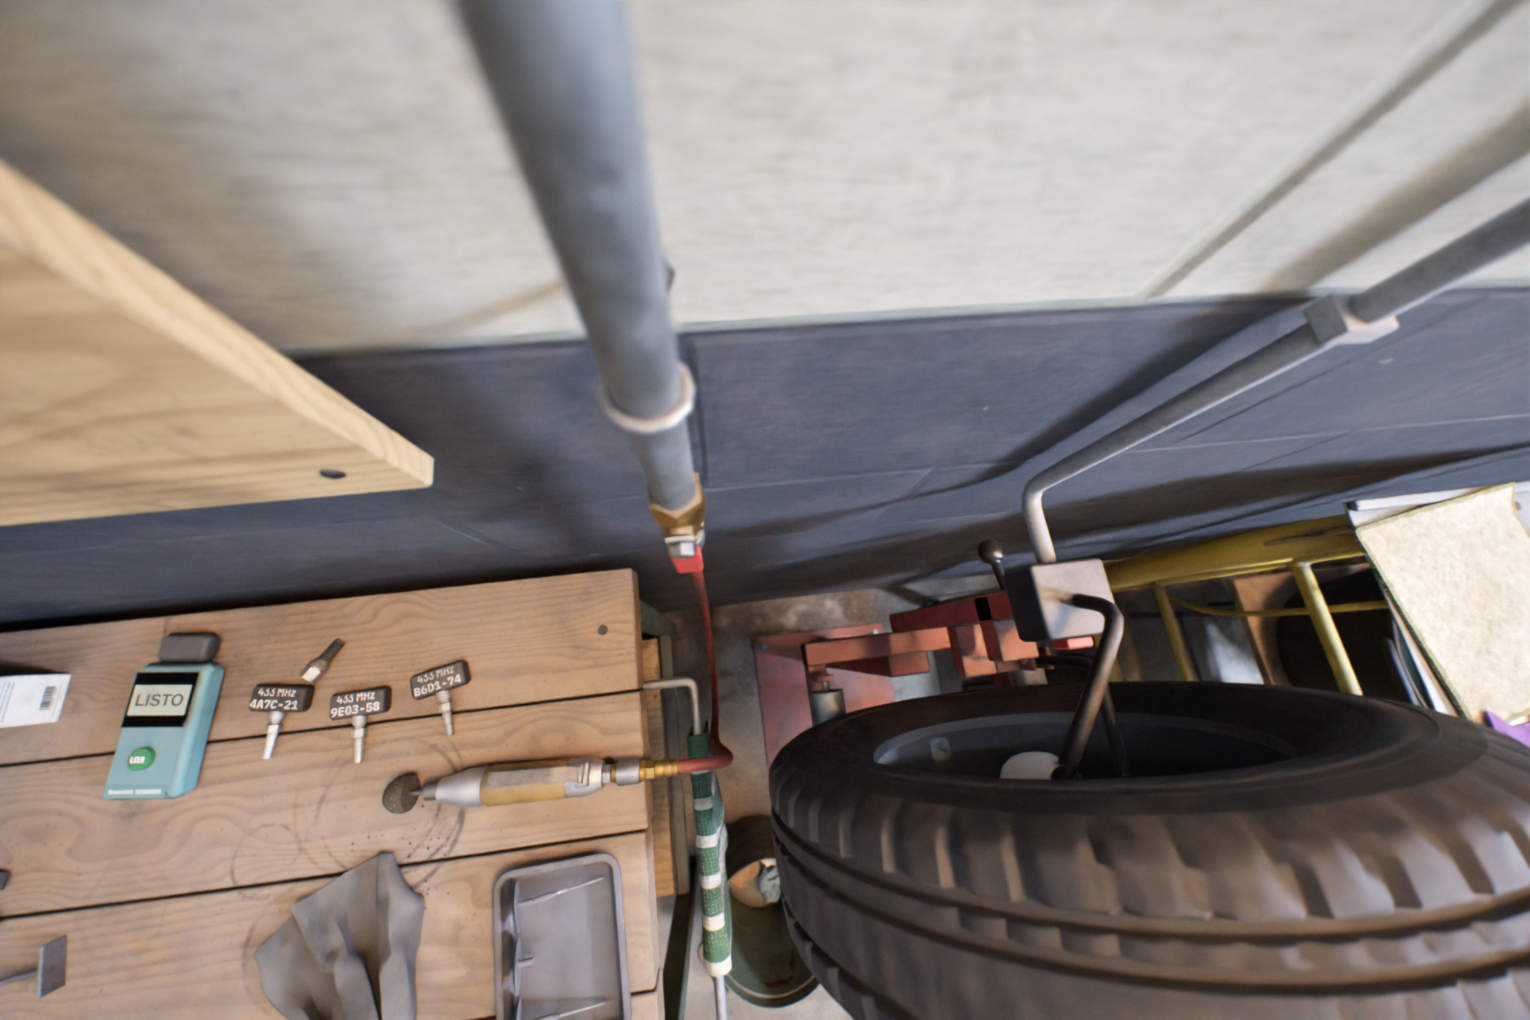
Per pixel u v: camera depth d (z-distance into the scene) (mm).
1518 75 129
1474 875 195
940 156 137
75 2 85
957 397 286
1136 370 278
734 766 1334
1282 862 204
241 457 201
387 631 554
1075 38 111
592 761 506
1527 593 468
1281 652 1094
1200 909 204
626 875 502
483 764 523
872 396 272
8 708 471
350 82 103
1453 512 485
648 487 236
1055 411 323
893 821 290
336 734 522
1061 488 535
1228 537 635
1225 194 161
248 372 154
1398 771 235
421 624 558
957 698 653
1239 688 468
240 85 101
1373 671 909
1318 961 189
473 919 484
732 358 220
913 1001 261
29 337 125
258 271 146
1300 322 247
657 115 118
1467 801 215
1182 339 250
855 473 402
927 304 199
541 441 278
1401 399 380
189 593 531
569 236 80
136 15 88
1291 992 190
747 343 211
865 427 312
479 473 310
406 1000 442
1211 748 542
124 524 319
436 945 476
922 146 133
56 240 108
